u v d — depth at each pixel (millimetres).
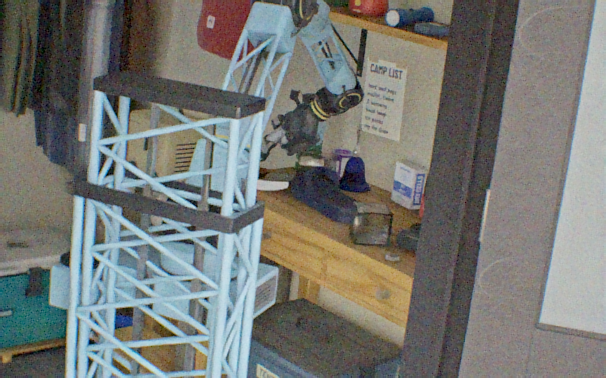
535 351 1906
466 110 1917
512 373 1924
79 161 2171
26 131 4060
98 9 2084
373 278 2545
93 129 2065
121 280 2260
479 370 1936
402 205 2920
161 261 2253
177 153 3496
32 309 3711
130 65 3691
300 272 2739
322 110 2803
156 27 3813
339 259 2626
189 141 3513
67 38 3467
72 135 3760
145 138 3509
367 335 3019
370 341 2983
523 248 1866
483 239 1877
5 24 3430
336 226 2694
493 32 1848
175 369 3232
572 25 1760
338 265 2630
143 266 2205
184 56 3704
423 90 2915
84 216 2198
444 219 1980
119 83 2023
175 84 2062
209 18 3309
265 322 3020
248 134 2012
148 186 2161
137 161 3607
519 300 1889
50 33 3502
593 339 1879
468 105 1912
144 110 3625
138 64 3696
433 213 1998
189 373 2216
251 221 2046
